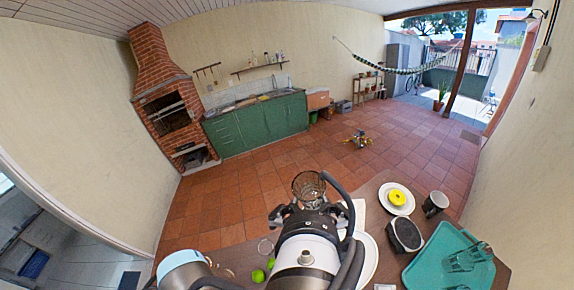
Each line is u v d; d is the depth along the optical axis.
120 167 0.883
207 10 1.391
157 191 1.340
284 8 1.750
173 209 1.417
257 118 2.080
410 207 0.379
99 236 0.430
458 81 1.357
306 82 2.646
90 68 0.581
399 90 3.319
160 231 1.085
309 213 0.133
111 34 0.733
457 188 0.751
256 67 2.006
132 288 0.477
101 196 0.576
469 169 0.812
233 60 1.979
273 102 2.040
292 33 2.040
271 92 2.393
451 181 0.847
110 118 0.857
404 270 0.214
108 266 0.565
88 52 0.524
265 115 2.103
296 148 2.183
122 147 0.973
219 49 1.804
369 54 2.777
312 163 1.797
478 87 1.882
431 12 1.231
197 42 1.614
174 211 1.386
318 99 2.428
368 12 2.143
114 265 0.604
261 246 0.432
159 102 1.760
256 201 1.426
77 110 0.476
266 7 1.664
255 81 2.289
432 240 0.246
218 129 1.934
